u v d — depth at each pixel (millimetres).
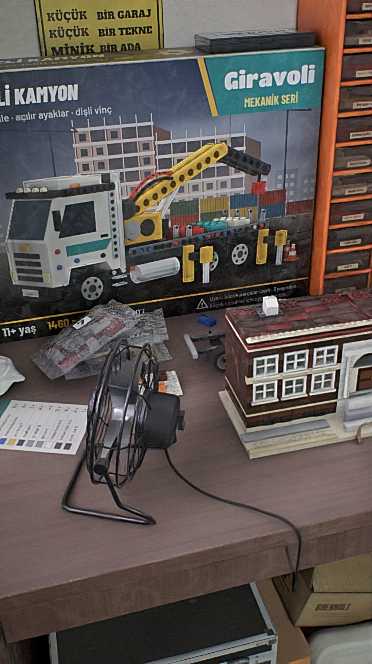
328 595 1158
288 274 1183
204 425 891
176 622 1075
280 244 1149
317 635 1191
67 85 932
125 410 665
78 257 1061
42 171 980
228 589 1128
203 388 968
